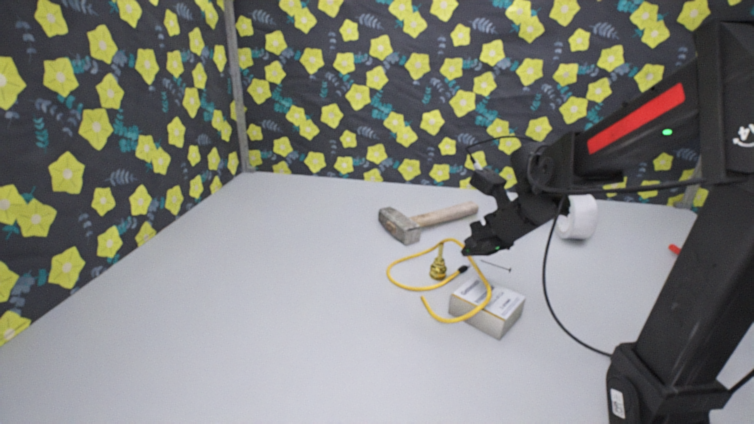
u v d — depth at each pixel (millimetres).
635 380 370
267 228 919
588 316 670
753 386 545
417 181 1217
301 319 635
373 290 714
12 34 537
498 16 999
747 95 259
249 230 906
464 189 1202
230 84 1137
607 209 1101
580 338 620
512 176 1170
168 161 891
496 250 631
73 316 621
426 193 1159
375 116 1149
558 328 639
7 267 559
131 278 719
